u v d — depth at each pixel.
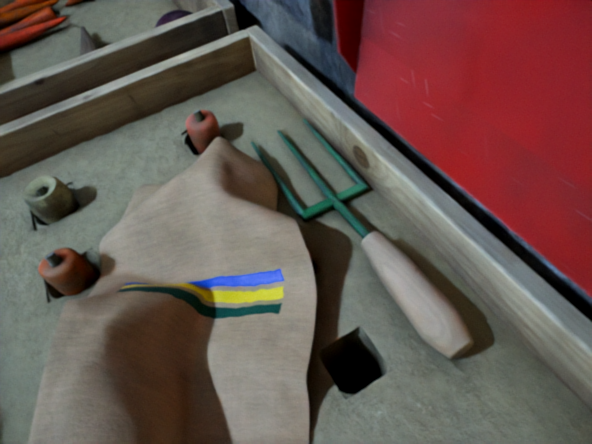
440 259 0.343
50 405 0.235
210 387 0.297
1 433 0.299
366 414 0.280
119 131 0.498
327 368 0.344
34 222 0.428
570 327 0.251
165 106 0.513
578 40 0.175
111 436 0.230
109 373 0.252
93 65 0.524
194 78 0.508
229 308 0.337
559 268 0.226
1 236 0.418
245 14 0.655
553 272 0.316
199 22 0.553
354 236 0.369
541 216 0.223
